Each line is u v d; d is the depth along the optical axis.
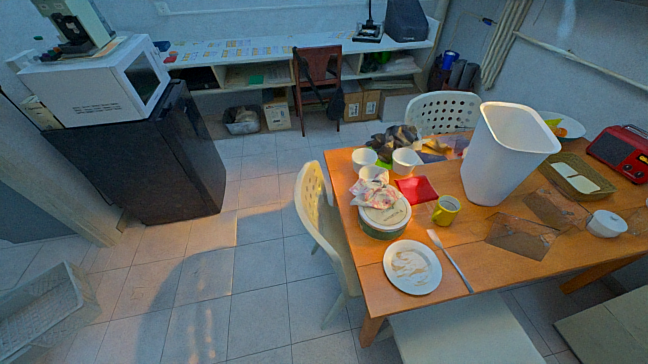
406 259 0.828
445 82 2.356
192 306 1.425
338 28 2.404
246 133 2.597
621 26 1.255
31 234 1.683
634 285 1.370
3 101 1.166
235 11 2.138
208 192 1.675
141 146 1.326
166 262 1.613
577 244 0.869
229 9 2.110
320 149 2.424
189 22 2.124
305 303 1.433
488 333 0.936
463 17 2.294
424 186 1.059
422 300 0.742
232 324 1.359
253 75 2.277
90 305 1.363
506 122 0.971
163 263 1.609
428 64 2.740
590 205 0.990
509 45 1.853
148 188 1.535
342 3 2.253
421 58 2.367
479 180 0.909
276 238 1.734
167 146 1.358
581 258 0.833
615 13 1.270
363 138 2.546
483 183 0.899
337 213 1.322
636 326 0.931
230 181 2.126
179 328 1.347
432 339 0.923
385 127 2.684
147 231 1.779
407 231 0.910
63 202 1.367
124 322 1.369
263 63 2.482
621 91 1.295
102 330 1.342
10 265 1.605
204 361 1.244
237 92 2.639
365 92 2.537
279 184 2.097
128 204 1.593
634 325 0.937
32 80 1.024
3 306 1.348
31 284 1.518
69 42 1.103
